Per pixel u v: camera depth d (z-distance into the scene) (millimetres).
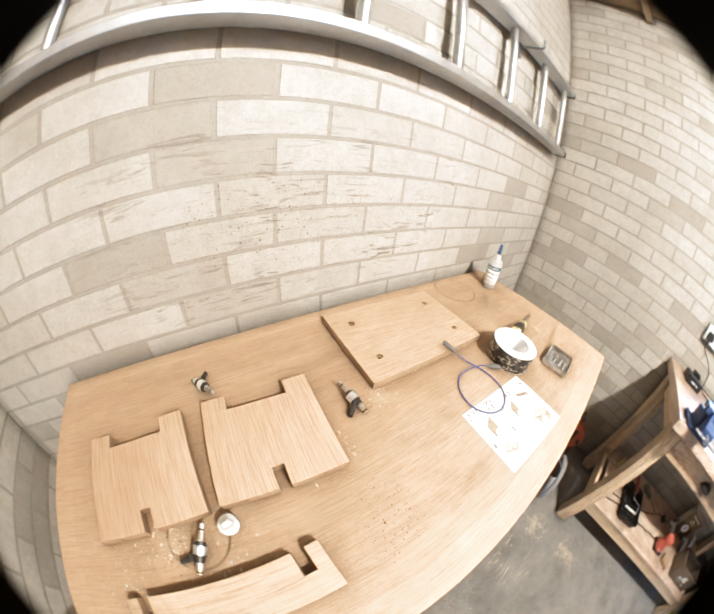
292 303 634
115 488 226
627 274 823
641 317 789
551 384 518
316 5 239
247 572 198
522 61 499
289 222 510
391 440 398
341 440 391
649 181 560
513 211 971
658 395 660
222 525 234
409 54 334
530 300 1390
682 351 572
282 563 217
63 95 109
